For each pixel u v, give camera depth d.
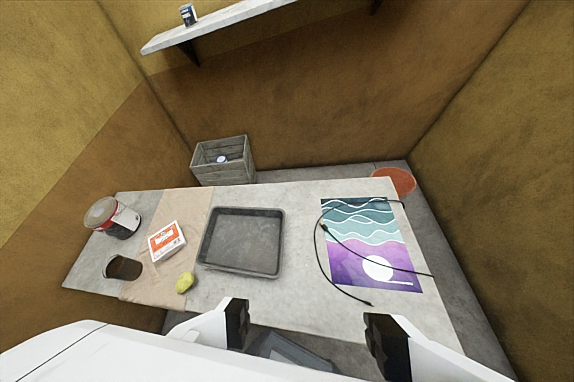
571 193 0.638
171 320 1.346
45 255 0.696
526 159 0.756
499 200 0.854
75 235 0.796
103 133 0.927
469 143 0.988
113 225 0.681
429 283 0.425
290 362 0.857
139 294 0.615
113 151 0.980
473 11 0.780
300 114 1.300
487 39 0.848
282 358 0.872
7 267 0.601
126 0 0.896
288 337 1.101
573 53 0.628
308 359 0.917
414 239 0.481
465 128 1.009
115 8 0.928
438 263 1.093
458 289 1.007
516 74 0.783
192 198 0.797
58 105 0.745
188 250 0.657
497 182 0.861
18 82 0.634
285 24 0.895
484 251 0.923
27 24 0.659
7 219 0.603
